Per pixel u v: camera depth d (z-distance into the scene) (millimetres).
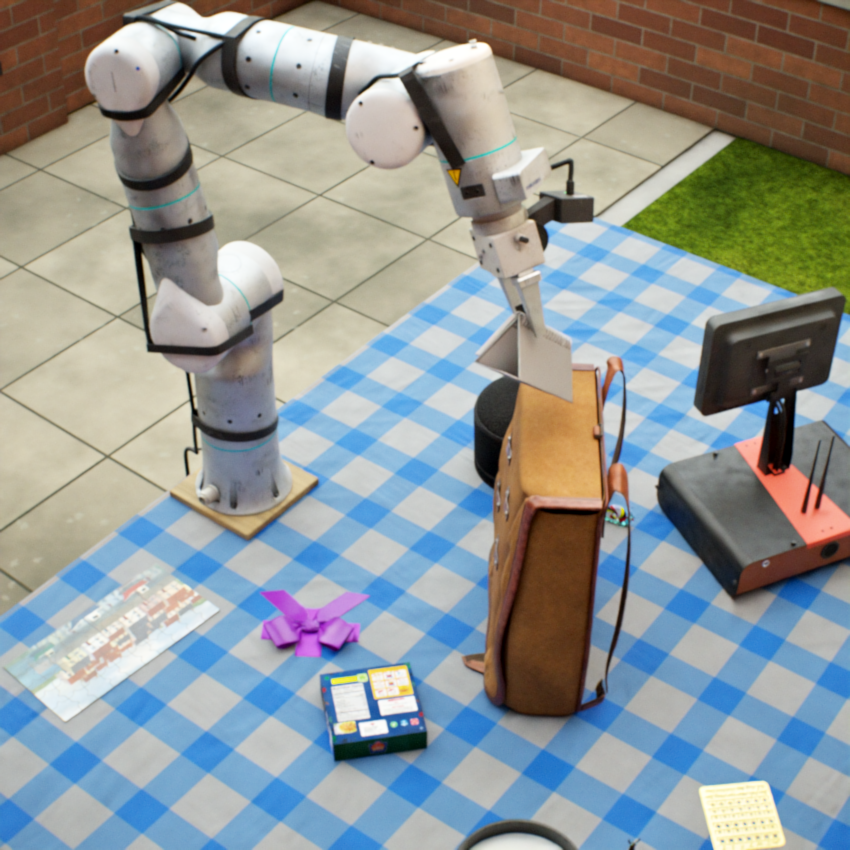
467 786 1893
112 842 1806
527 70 5485
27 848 1792
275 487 2307
